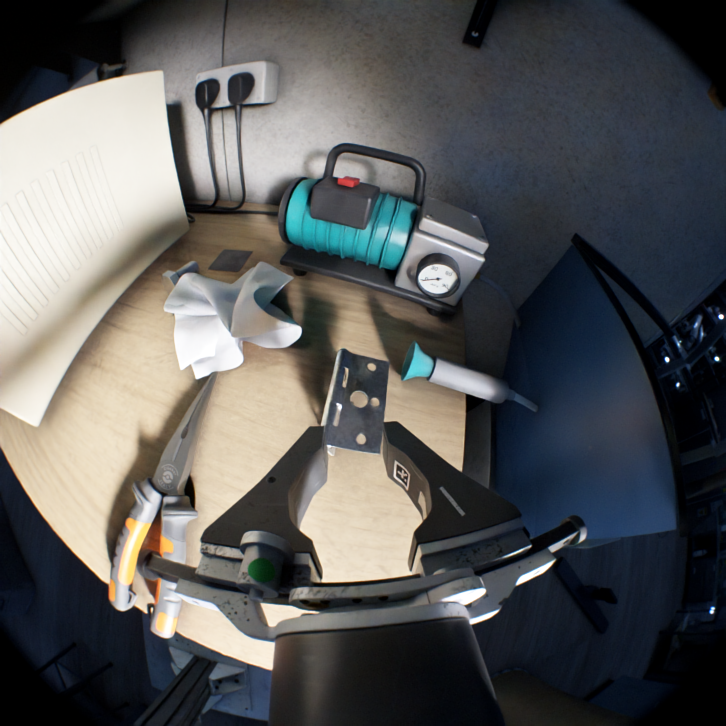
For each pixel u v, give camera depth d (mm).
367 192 190
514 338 329
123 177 128
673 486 59
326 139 272
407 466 109
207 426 176
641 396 106
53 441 111
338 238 236
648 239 210
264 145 283
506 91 150
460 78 155
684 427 156
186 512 122
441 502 79
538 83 120
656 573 660
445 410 229
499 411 391
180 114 205
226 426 180
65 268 108
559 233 298
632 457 101
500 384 216
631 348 123
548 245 325
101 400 154
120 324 199
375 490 179
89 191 96
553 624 601
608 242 263
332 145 280
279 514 75
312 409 204
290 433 190
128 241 180
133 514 106
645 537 885
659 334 227
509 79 133
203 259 276
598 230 257
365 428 163
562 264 226
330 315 261
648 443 90
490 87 154
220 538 61
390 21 97
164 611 74
